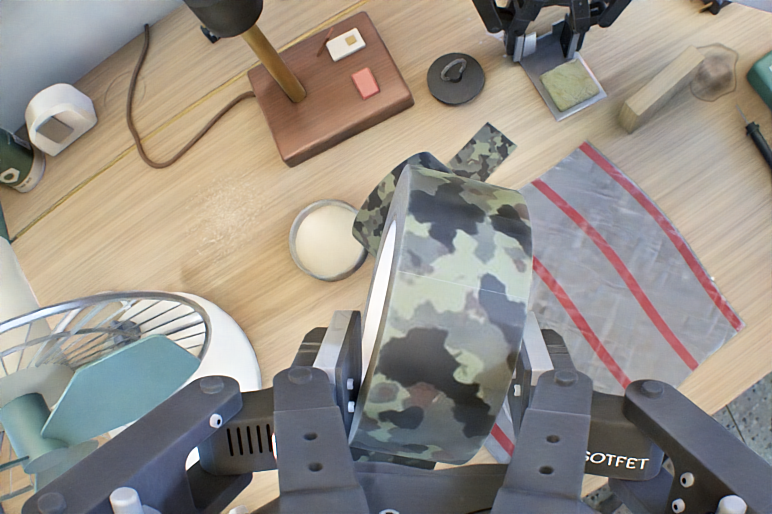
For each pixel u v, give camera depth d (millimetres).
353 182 520
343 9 556
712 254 451
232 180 542
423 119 519
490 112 509
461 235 152
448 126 514
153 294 278
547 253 477
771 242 442
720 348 436
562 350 153
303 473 93
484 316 146
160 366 303
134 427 112
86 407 293
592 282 466
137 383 302
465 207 158
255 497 483
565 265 473
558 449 96
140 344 284
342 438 102
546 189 486
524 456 95
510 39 477
